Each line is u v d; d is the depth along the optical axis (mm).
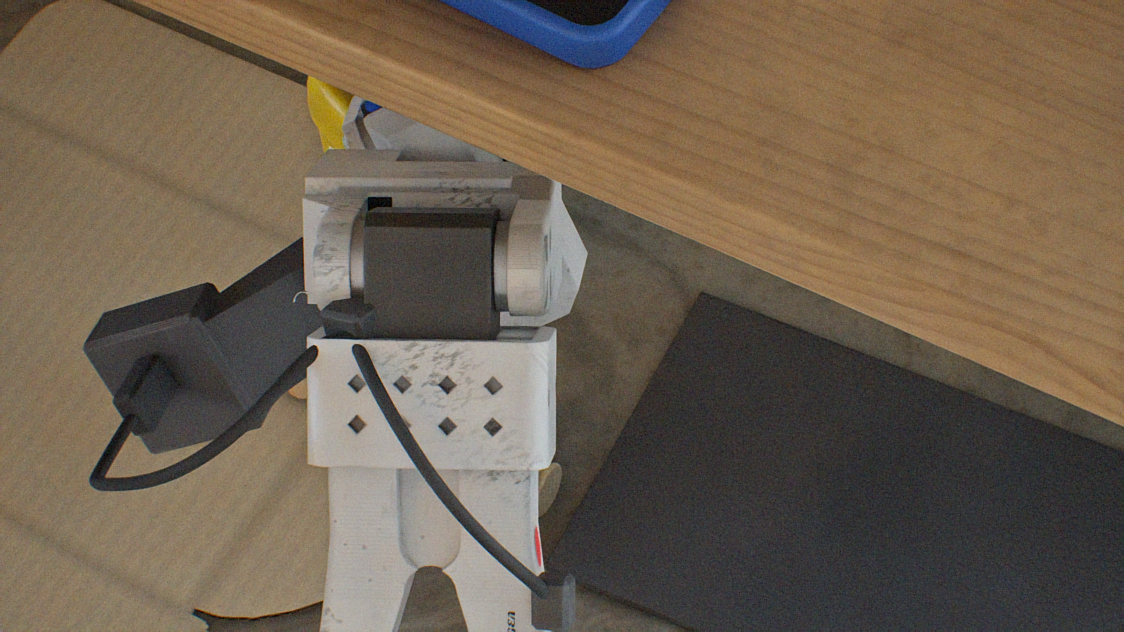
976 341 517
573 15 545
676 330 974
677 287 985
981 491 922
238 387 635
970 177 529
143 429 625
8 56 1066
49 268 1001
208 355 630
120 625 907
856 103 542
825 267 526
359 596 587
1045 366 511
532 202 598
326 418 573
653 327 975
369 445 573
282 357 638
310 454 576
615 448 940
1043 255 517
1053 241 519
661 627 901
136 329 633
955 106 540
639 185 539
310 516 930
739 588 904
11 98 1053
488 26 559
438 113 559
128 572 920
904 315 524
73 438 954
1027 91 542
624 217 1006
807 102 543
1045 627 889
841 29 554
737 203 528
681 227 543
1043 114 538
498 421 570
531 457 571
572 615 584
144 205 1017
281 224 1008
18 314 988
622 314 979
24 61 1064
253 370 636
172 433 649
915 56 549
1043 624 890
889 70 547
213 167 1026
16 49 1068
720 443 939
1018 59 547
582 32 542
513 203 603
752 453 936
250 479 941
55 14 1079
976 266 516
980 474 926
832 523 918
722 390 953
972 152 533
